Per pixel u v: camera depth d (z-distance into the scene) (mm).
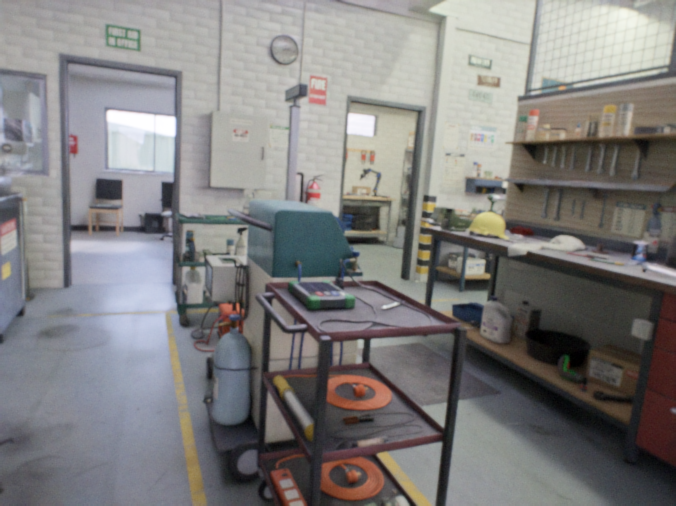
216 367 2034
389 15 5295
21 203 3578
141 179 8280
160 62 4505
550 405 2800
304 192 5280
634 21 6696
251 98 4884
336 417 1495
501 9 5833
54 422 2242
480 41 5800
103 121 7903
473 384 2989
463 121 5909
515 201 3883
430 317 1452
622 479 2122
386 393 1672
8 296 3238
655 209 2687
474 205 6197
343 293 1534
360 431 1423
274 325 1883
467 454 2229
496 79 5978
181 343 3343
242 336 2082
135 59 4422
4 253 3135
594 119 3122
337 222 1911
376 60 5330
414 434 1429
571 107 3383
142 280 5020
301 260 1879
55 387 2580
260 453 1787
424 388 2879
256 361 2083
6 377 2652
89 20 4231
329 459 1265
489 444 2329
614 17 6544
